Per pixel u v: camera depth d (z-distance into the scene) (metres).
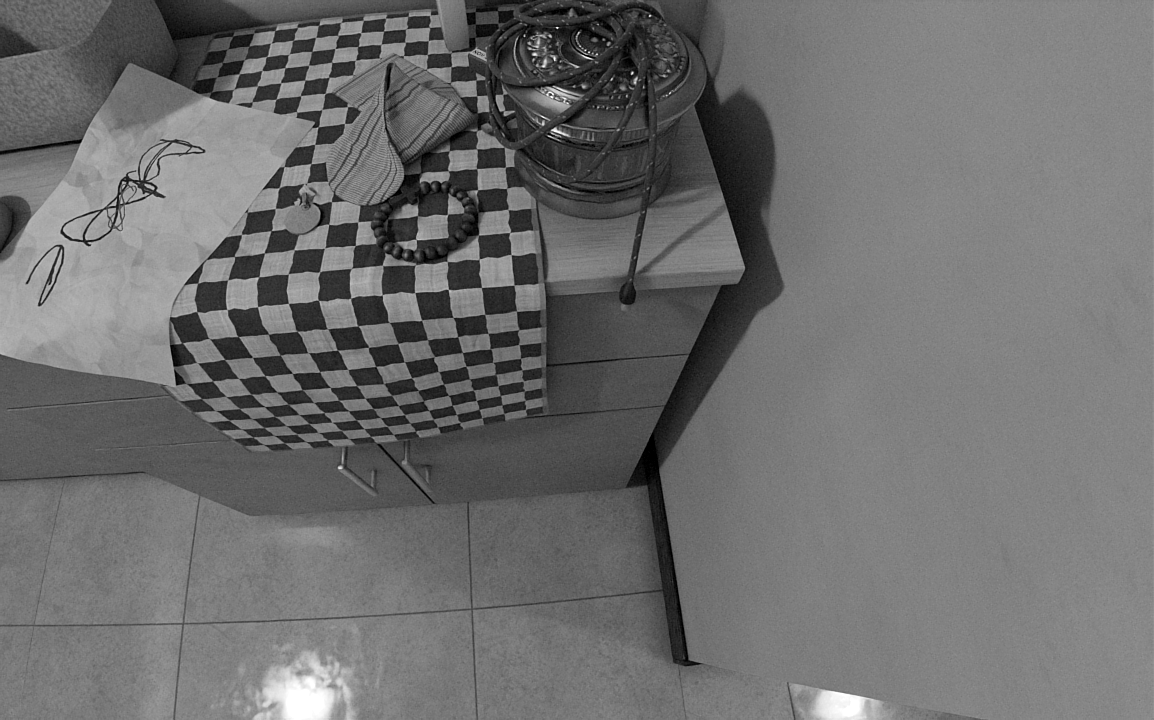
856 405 0.385
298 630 1.031
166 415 0.582
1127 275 0.182
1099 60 0.180
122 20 0.424
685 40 0.388
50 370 0.465
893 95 0.308
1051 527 0.224
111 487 1.138
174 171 0.451
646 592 1.081
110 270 0.403
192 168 0.452
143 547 1.085
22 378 0.472
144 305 0.387
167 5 0.516
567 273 0.411
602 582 1.088
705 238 0.428
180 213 0.430
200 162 0.455
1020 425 0.240
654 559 1.109
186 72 0.515
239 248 0.414
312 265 0.405
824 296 0.417
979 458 0.268
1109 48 0.175
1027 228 0.227
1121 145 0.177
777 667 0.550
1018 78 0.219
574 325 0.495
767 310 0.526
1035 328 0.228
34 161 0.462
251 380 0.449
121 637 1.006
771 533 0.553
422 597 1.067
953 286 0.279
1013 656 0.246
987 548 0.264
